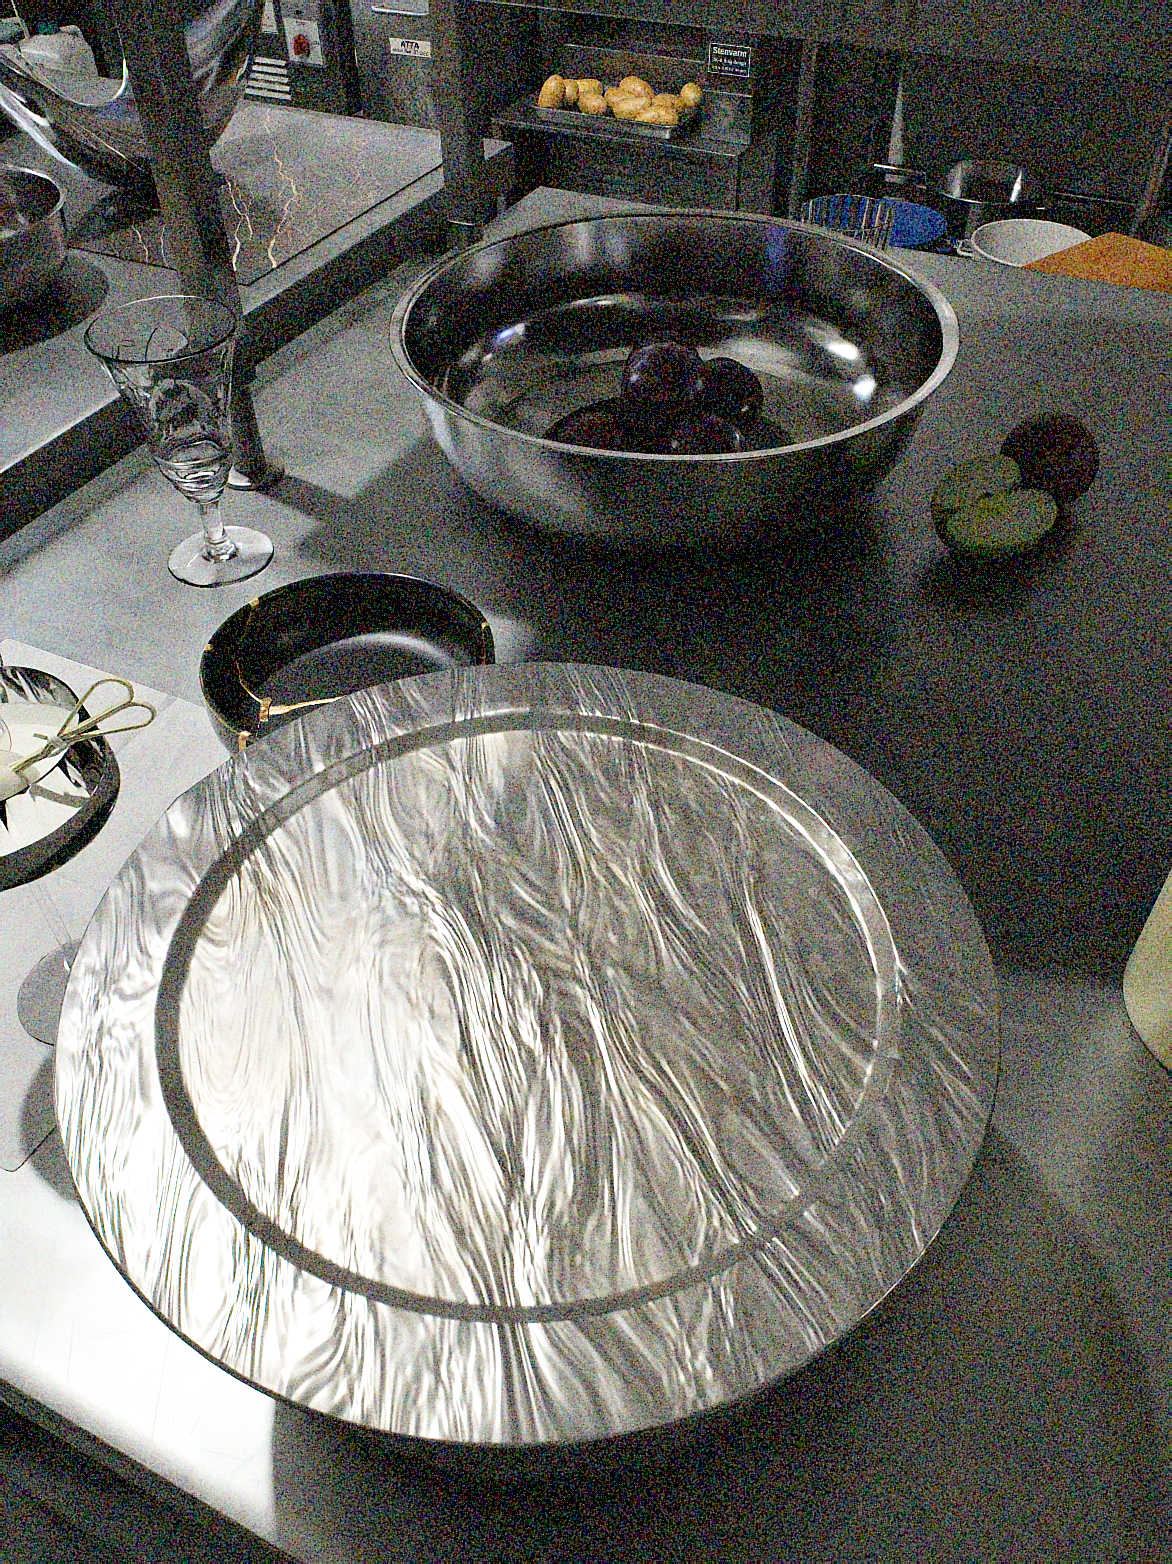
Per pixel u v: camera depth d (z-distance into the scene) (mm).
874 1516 441
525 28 3031
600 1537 438
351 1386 322
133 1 712
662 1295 340
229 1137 380
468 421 768
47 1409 470
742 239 1003
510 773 492
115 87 1492
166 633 805
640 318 1044
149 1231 353
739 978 420
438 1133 380
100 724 742
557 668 528
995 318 1117
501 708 508
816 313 1001
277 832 470
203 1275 344
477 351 986
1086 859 659
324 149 1325
